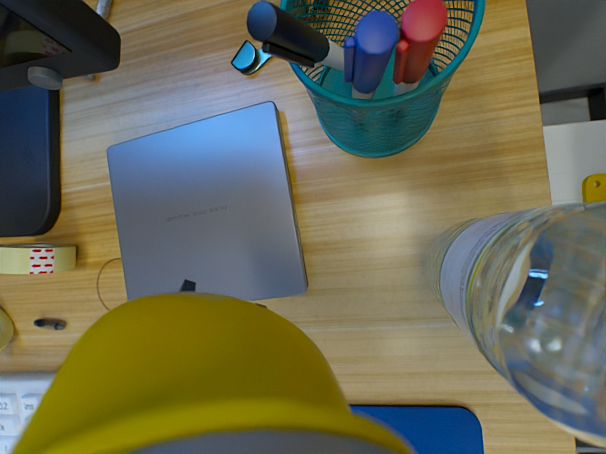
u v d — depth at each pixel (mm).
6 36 119
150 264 250
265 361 68
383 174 224
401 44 89
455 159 213
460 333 212
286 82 240
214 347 66
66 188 287
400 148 212
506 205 206
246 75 247
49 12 113
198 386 56
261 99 245
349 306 229
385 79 221
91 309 280
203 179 240
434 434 212
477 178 210
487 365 209
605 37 557
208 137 239
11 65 138
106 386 55
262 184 229
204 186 240
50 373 283
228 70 251
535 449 202
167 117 263
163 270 248
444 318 215
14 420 272
